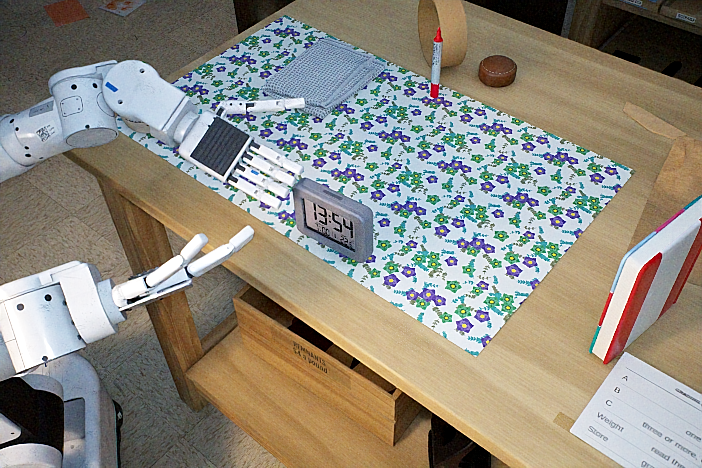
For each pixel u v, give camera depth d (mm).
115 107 1019
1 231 2417
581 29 2648
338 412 1709
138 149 1289
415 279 1070
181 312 1671
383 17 1566
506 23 1537
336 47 1470
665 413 913
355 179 1220
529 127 1301
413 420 1690
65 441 1657
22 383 1374
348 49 1466
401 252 1107
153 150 1284
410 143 1280
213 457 1856
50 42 3184
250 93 1391
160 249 1511
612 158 1241
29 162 1094
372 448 1646
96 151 1288
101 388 1602
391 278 1073
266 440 1672
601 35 2712
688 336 993
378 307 1039
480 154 1255
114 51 3127
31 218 2455
